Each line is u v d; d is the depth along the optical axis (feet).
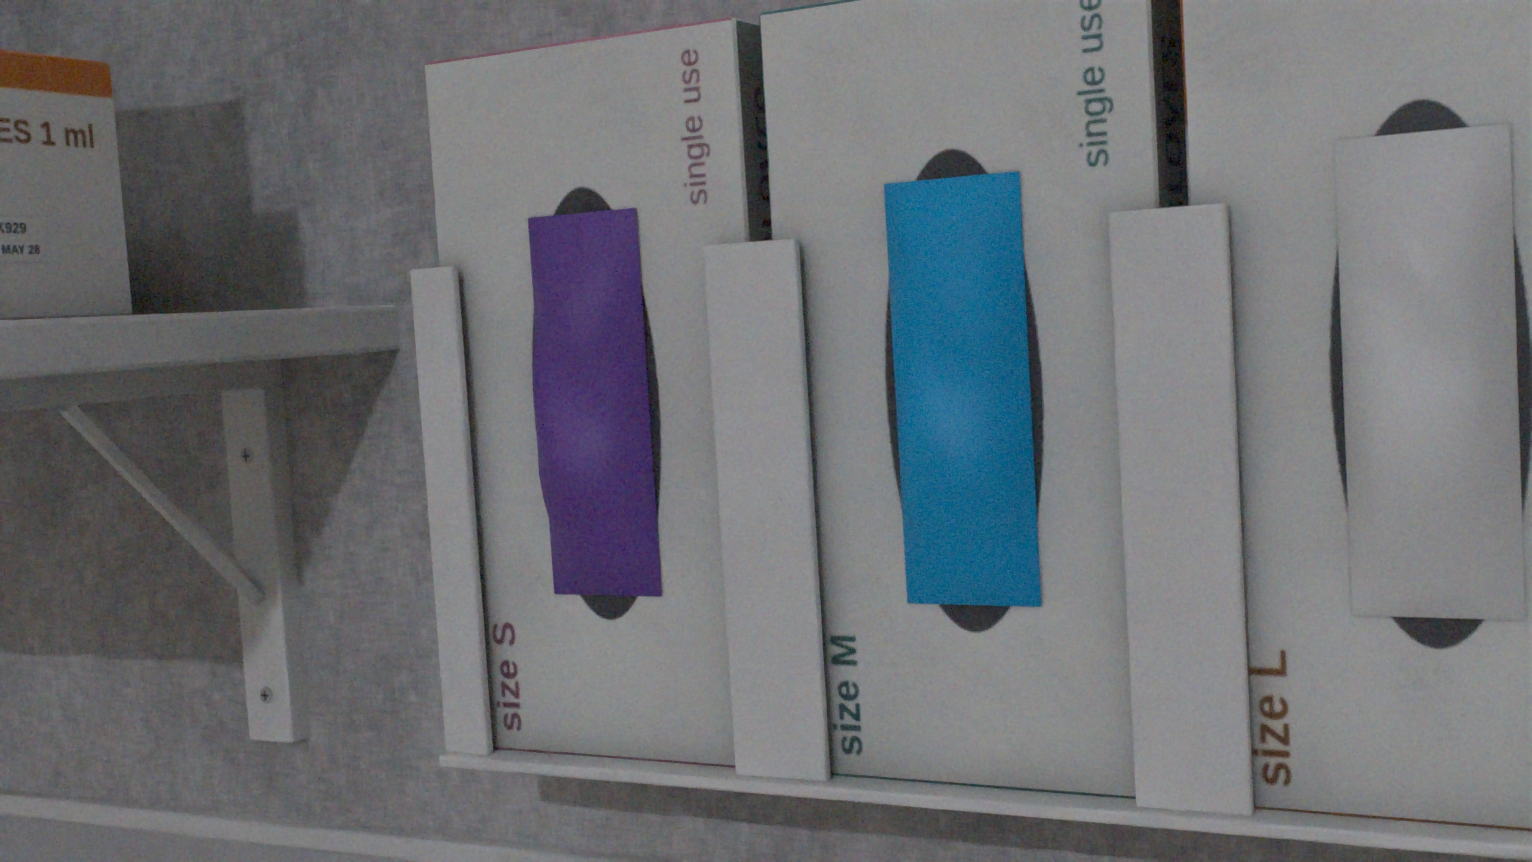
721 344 1.760
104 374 2.108
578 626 1.904
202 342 1.969
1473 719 1.487
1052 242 1.618
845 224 1.714
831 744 1.773
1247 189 1.533
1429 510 1.442
